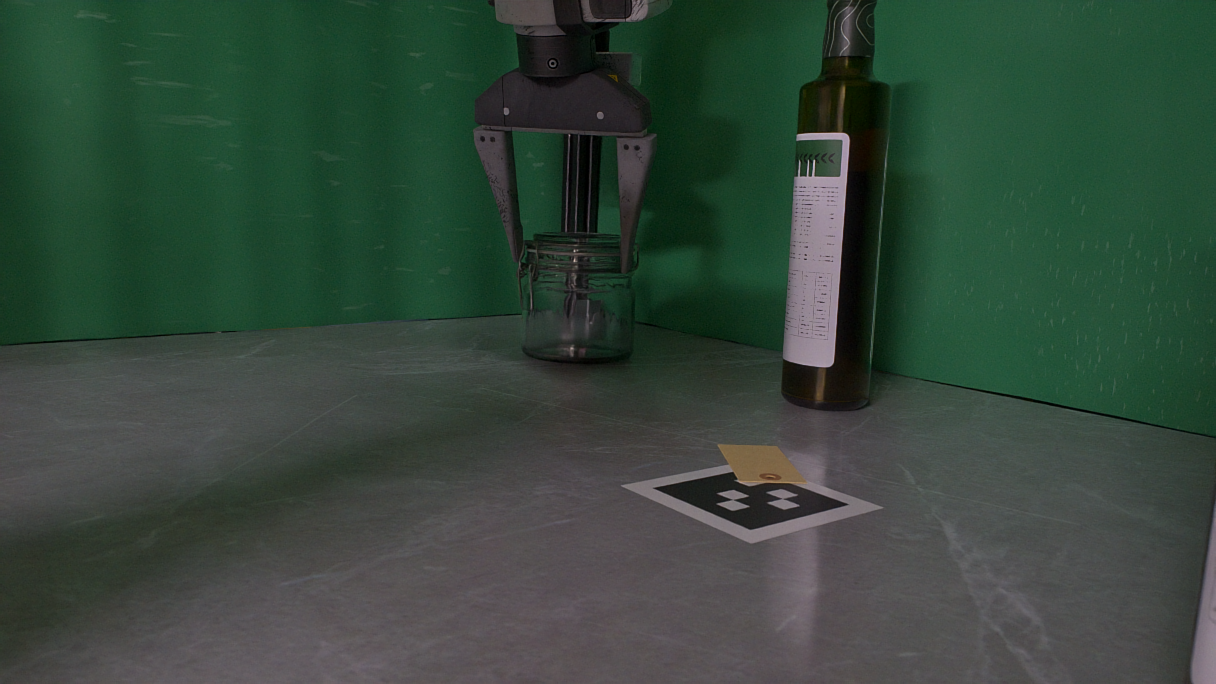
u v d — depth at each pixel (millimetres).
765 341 911
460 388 671
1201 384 622
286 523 392
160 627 297
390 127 961
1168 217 631
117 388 626
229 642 289
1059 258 693
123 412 564
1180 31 618
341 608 315
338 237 939
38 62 759
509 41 1032
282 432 533
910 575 363
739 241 935
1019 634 317
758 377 759
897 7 776
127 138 804
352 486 443
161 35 810
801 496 455
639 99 710
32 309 781
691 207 981
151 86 811
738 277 939
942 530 416
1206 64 607
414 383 681
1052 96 688
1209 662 214
